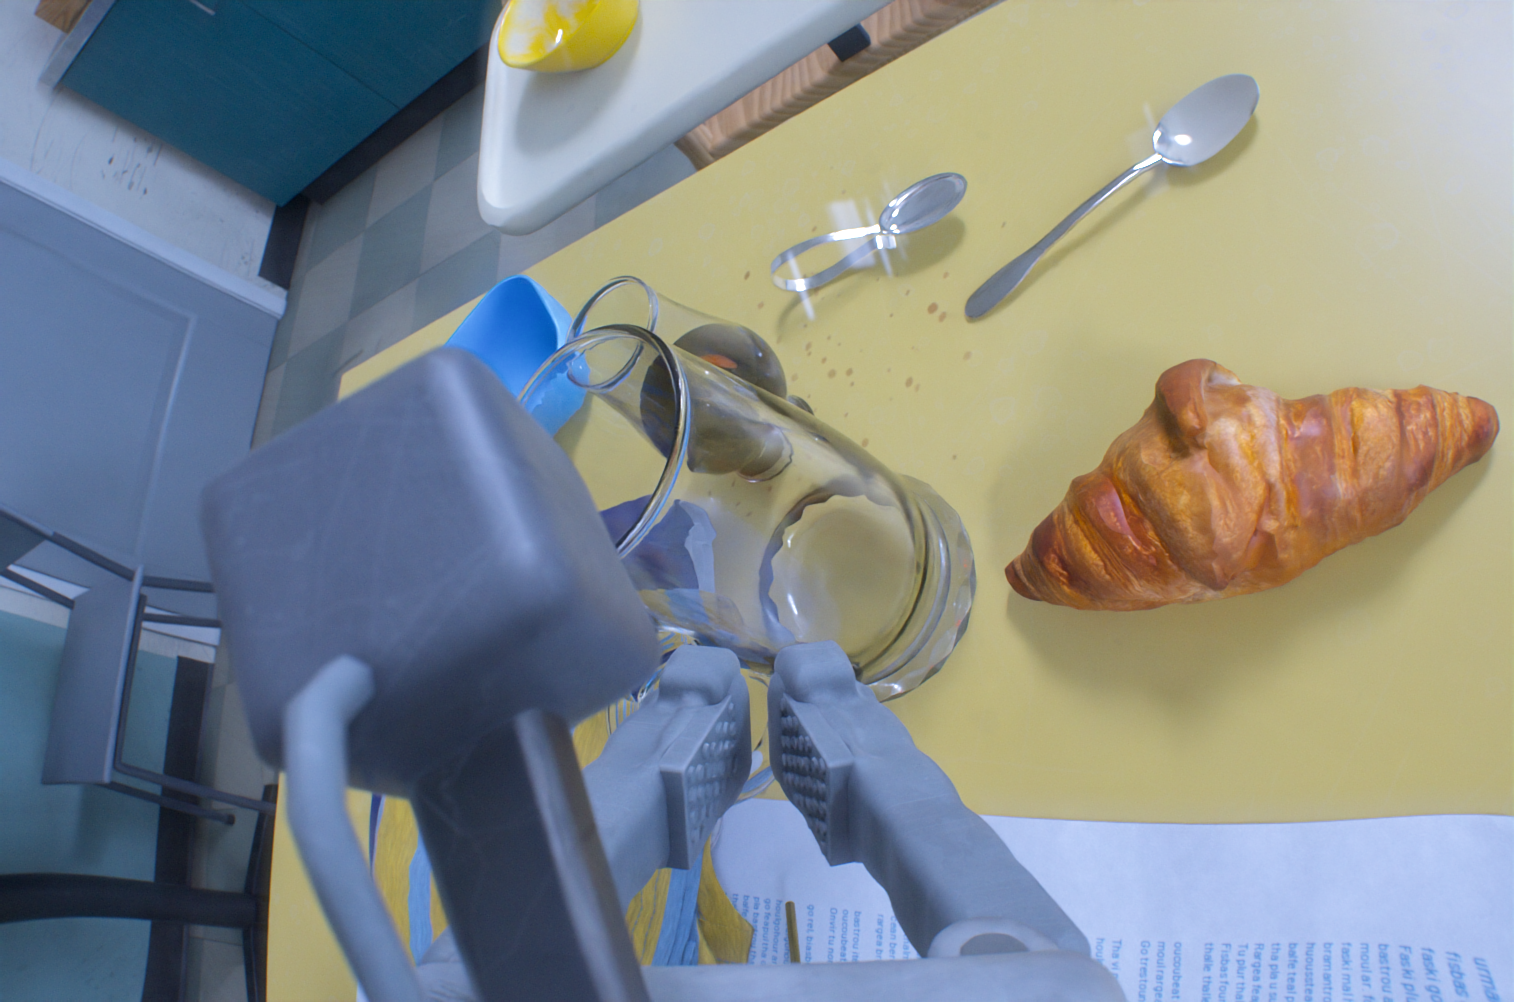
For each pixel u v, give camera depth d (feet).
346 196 9.026
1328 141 1.045
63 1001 5.757
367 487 0.204
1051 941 0.395
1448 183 0.939
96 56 7.005
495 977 0.219
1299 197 1.049
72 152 7.442
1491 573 0.807
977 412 1.214
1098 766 0.983
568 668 0.212
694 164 2.857
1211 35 1.187
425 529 0.196
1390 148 0.993
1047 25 1.360
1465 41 0.970
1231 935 0.844
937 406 1.253
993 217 1.303
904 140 1.454
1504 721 0.760
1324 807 0.837
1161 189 1.163
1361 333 0.960
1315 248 1.020
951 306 1.295
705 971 0.339
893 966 0.337
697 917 1.159
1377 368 0.939
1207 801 0.907
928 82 1.465
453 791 0.220
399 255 7.874
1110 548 0.914
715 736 0.612
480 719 0.211
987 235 1.299
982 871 0.458
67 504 6.820
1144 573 0.901
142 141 8.096
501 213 2.037
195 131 7.970
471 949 0.219
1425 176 0.958
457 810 0.220
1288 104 1.091
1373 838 0.796
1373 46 1.038
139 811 6.566
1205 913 0.867
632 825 0.525
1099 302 1.163
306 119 8.005
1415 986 0.734
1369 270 0.974
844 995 0.322
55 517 6.716
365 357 7.617
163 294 7.997
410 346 2.171
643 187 6.090
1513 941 0.711
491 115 2.242
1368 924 0.771
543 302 1.632
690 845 0.569
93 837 6.192
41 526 4.847
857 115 1.536
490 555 0.190
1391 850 0.782
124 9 6.637
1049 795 1.003
